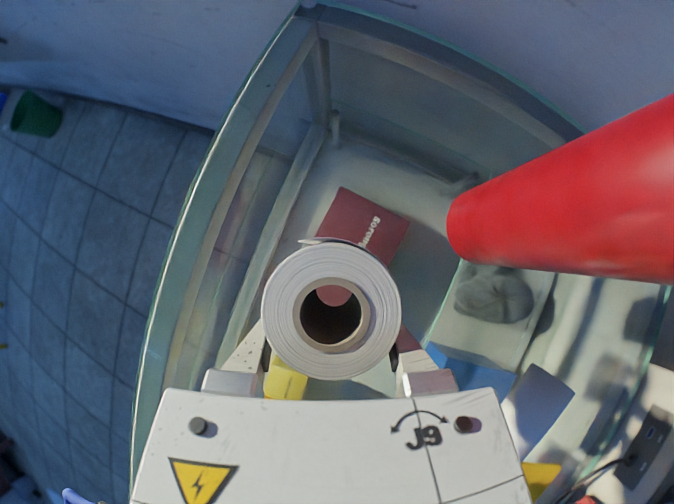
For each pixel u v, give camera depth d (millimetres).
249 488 55
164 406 71
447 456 62
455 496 52
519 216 99
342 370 110
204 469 57
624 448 172
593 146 58
